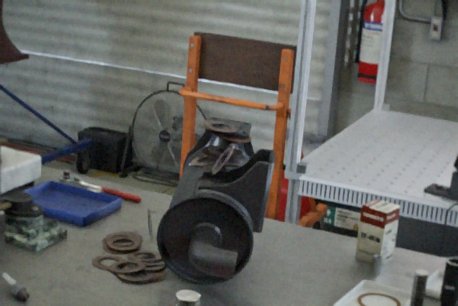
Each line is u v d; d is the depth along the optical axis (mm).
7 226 1439
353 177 2329
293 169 2327
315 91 4453
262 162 1293
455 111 4236
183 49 4713
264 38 4506
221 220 1317
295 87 2271
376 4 4142
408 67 4288
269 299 1307
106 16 4884
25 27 5136
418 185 2304
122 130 4985
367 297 1331
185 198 1298
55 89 5129
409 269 1459
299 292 1339
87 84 5018
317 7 4335
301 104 2275
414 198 2202
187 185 1378
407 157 2572
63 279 1313
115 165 4766
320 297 1326
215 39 3616
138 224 1568
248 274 1391
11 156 1695
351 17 4174
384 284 1391
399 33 4269
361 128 2881
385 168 2438
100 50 4941
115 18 4860
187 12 4660
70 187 1679
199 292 1311
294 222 2373
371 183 2289
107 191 1705
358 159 2507
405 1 4218
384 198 2211
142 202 1684
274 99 4543
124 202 1675
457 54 4167
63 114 5143
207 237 1280
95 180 1791
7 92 4037
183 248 1336
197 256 1244
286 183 4234
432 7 4167
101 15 4896
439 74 4228
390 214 1443
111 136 4764
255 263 1437
